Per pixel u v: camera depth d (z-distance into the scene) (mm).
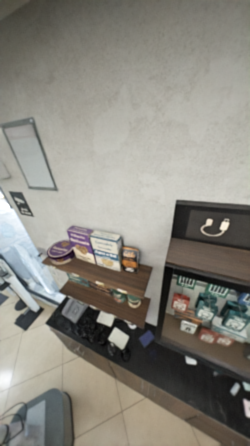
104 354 1126
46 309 2376
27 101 604
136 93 450
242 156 433
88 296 1110
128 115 490
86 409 1458
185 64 378
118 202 704
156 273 884
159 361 1066
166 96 426
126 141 537
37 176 813
